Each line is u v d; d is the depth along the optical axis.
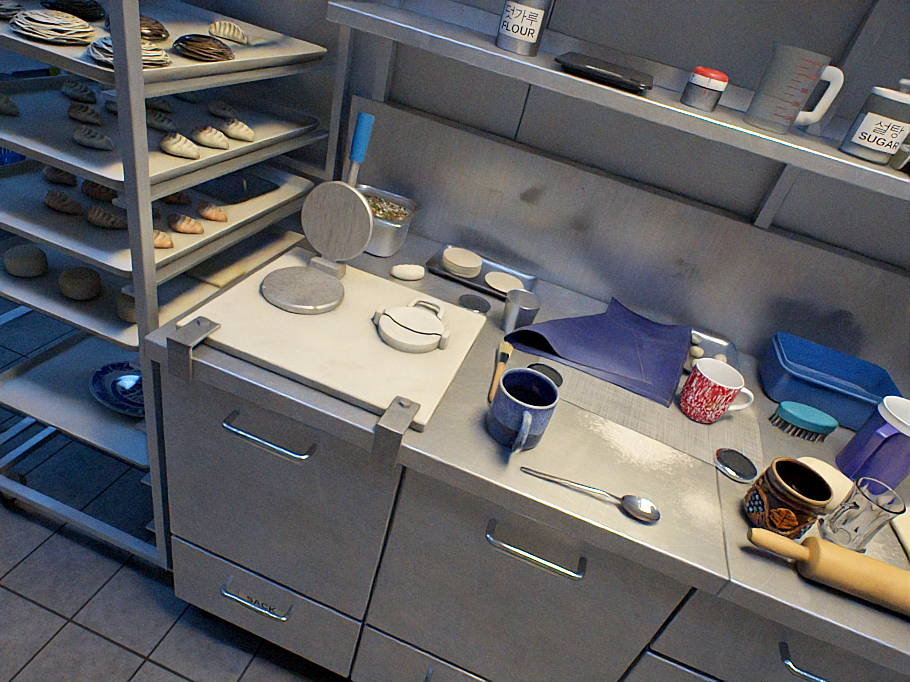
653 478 0.868
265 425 0.892
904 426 0.905
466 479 0.797
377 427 0.789
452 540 0.889
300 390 0.844
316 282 1.034
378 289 1.097
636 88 0.940
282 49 1.239
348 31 1.225
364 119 0.994
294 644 1.194
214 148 1.093
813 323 1.221
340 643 1.137
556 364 1.062
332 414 0.819
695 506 0.839
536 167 1.240
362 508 0.918
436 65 1.261
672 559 0.753
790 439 1.044
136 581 1.395
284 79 1.381
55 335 2.022
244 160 1.090
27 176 1.149
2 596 1.298
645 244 1.248
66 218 1.055
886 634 0.729
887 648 0.717
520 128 1.271
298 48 1.270
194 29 1.195
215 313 0.915
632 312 1.310
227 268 1.305
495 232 1.339
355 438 0.824
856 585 0.740
